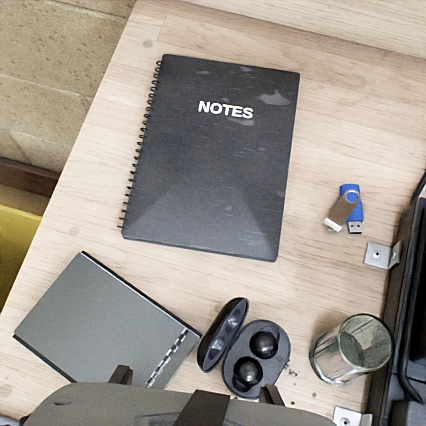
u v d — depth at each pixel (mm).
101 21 735
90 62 834
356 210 524
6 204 1455
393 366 427
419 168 550
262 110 558
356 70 592
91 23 745
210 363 448
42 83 937
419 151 557
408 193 540
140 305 479
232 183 528
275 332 478
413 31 566
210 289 502
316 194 538
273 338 457
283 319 493
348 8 563
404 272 463
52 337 467
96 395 170
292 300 499
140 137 554
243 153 540
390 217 530
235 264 511
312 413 182
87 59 829
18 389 468
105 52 799
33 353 473
